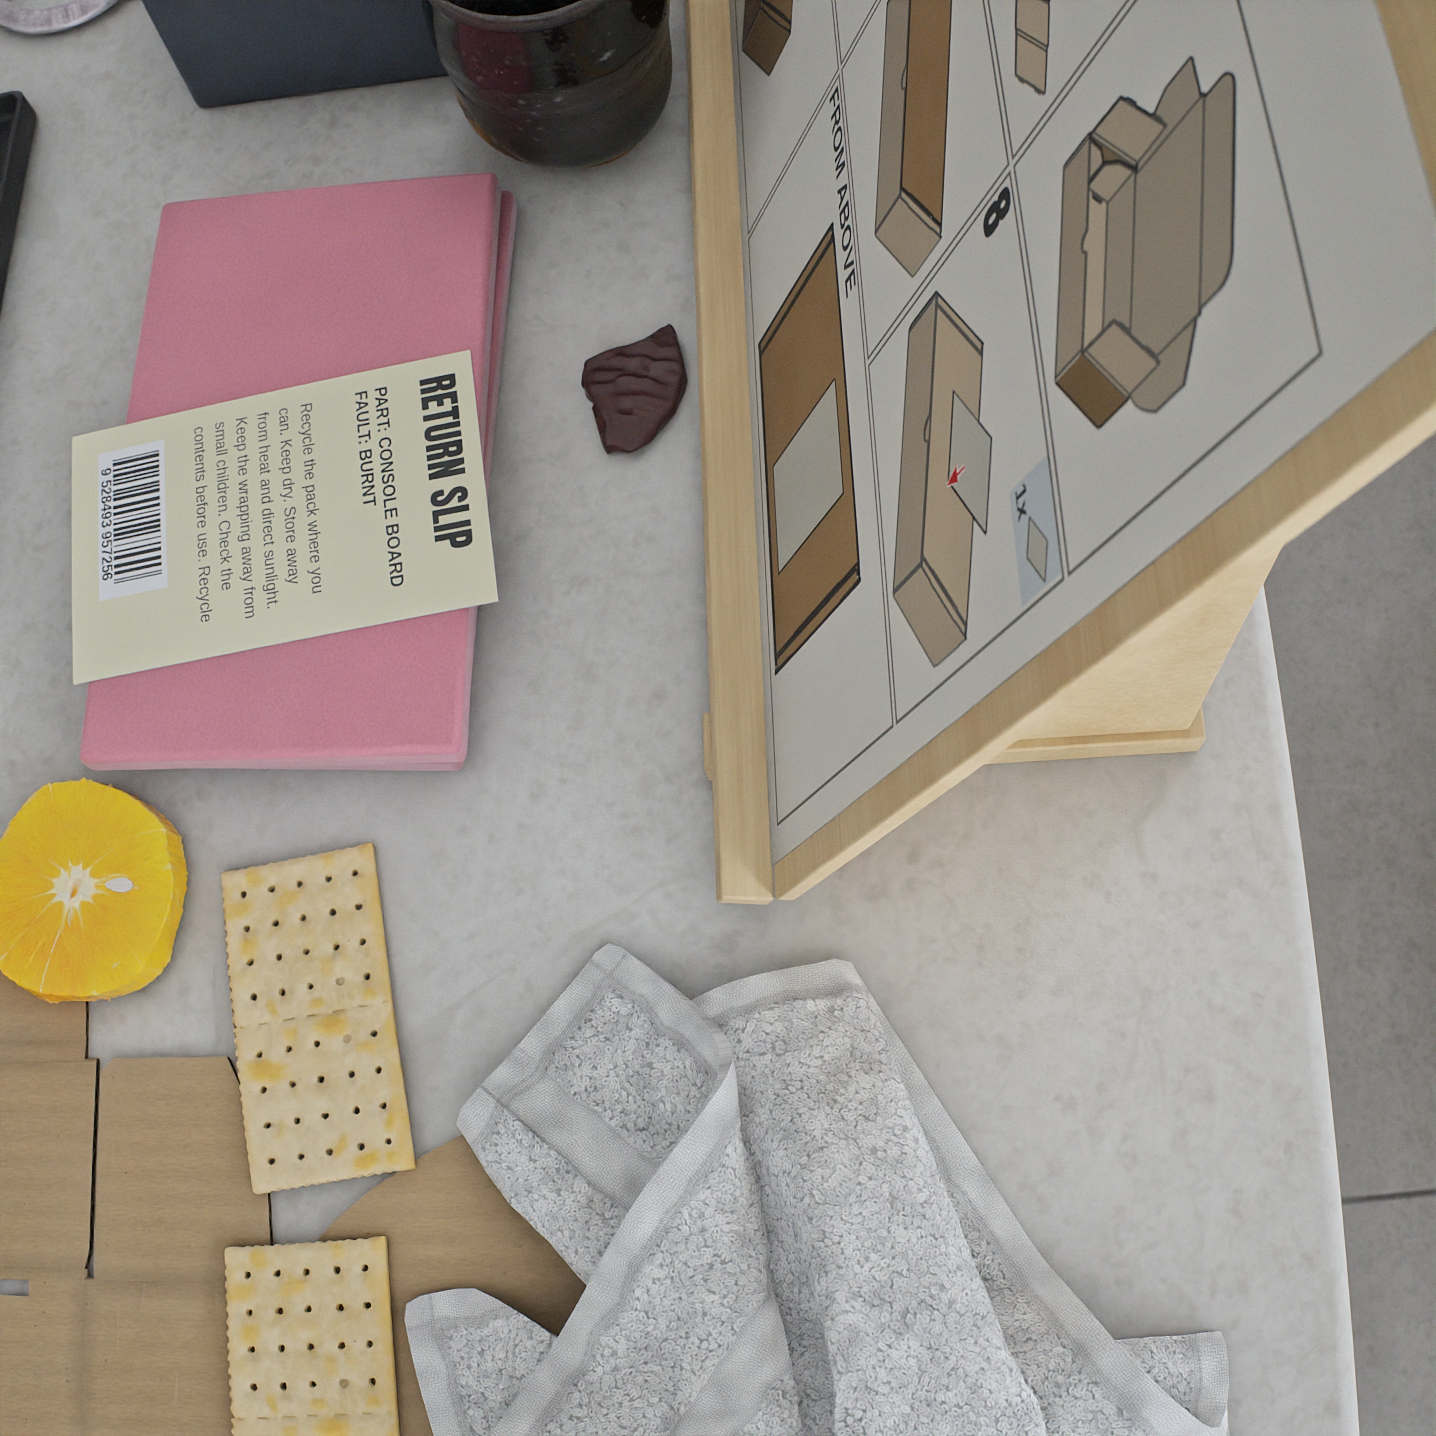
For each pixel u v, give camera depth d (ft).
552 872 1.683
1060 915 1.619
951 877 1.642
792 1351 1.476
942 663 1.266
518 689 1.749
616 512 1.803
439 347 1.801
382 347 1.809
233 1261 1.564
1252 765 1.646
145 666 1.712
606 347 1.871
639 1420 1.416
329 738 1.668
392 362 1.801
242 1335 1.540
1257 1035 1.561
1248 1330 1.475
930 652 1.288
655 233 1.914
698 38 1.926
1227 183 0.917
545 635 1.766
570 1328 1.468
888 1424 1.346
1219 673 1.680
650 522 1.795
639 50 1.746
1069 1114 1.557
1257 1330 1.474
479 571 1.707
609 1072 1.583
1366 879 4.001
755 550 1.720
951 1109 1.570
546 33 1.660
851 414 1.483
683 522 1.792
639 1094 1.566
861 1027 1.556
